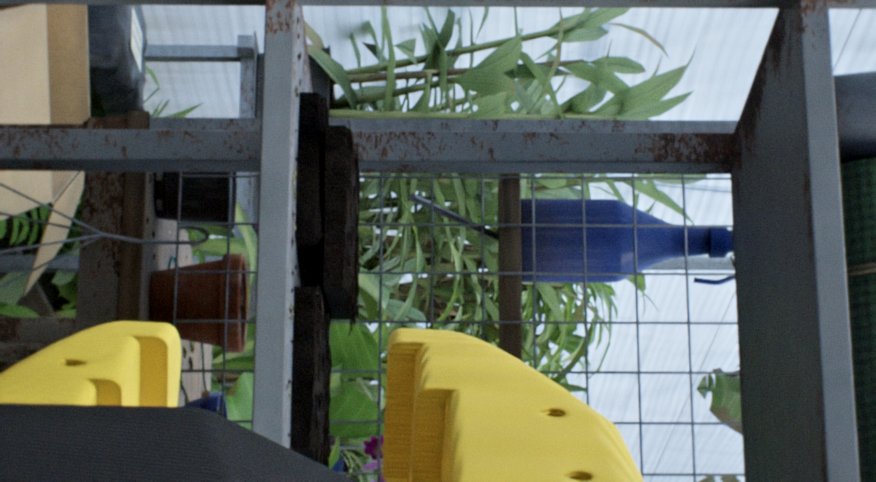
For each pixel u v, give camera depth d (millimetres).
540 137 2054
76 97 4657
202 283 2134
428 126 2134
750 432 1939
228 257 2116
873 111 1733
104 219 2104
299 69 1752
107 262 2089
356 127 2133
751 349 1935
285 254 1624
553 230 2172
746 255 1968
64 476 98
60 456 99
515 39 5344
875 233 1697
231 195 2138
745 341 1971
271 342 1601
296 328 1679
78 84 4651
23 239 5336
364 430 4373
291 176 1652
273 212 1635
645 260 2184
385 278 5752
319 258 1740
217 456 102
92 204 2109
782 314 1770
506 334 2096
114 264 2088
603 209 2183
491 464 135
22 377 144
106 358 149
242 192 5341
